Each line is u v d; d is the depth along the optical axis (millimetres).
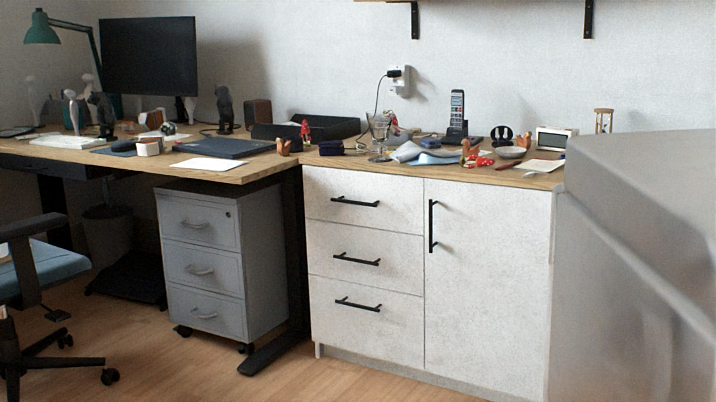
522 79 2348
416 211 2048
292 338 2498
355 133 2646
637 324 847
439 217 2012
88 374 2371
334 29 2681
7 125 3115
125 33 2928
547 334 1303
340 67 2710
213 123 3045
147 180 3462
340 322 2309
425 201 2023
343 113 2757
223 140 2534
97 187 3578
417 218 2052
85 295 3029
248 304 2384
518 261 1918
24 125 3186
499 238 1930
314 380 2287
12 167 2646
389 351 2233
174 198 2419
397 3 2516
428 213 2028
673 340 748
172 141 2651
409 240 2086
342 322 2305
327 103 2784
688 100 2100
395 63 2581
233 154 2283
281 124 2745
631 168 958
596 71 2217
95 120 3085
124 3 3234
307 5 2717
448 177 1960
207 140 2544
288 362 2409
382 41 2586
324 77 2760
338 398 2178
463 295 2037
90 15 3374
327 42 2712
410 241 2085
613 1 2139
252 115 2771
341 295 2278
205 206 2350
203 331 2663
